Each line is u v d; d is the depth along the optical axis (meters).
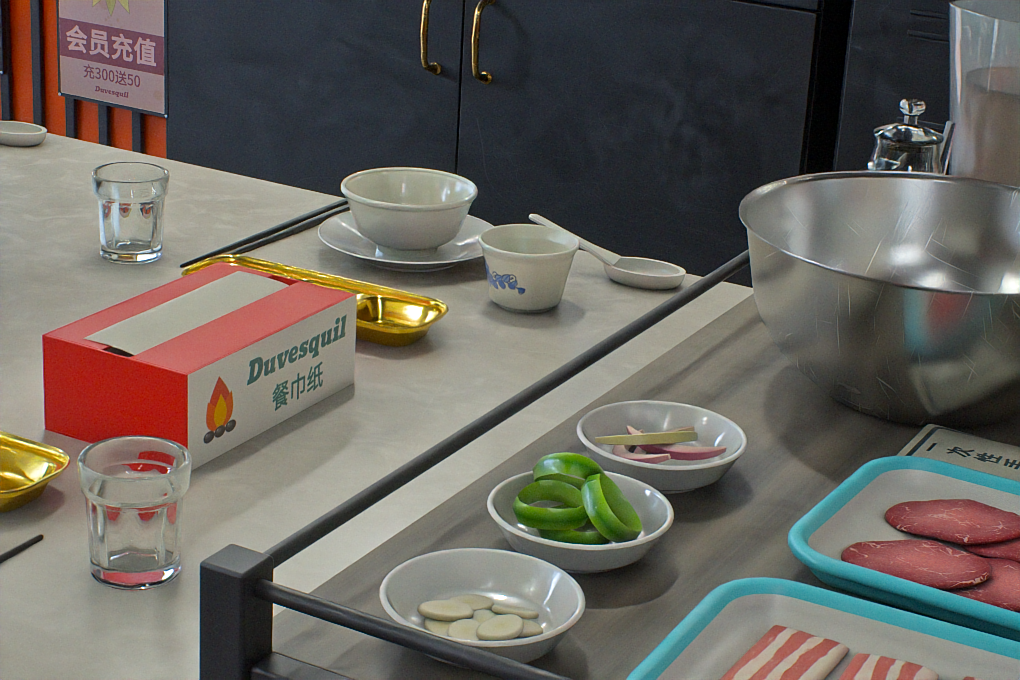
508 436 1.333
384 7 3.319
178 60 3.556
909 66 2.926
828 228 1.205
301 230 1.720
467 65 3.273
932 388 1.047
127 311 1.328
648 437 1.000
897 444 1.072
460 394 1.397
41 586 1.105
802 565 0.932
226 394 1.272
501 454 1.305
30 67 4.156
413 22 3.300
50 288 1.553
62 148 1.919
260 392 1.306
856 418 1.102
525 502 0.928
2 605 1.083
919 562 0.914
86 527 1.175
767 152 3.061
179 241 1.677
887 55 2.937
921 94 2.929
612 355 1.484
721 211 3.126
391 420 1.348
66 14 4.038
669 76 3.104
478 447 1.314
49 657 1.035
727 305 1.602
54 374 1.285
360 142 3.417
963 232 1.210
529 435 1.337
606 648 0.849
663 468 0.973
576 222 3.257
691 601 0.893
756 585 0.870
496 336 1.508
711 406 1.107
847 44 2.980
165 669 1.030
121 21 3.975
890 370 1.047
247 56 3.481
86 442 1.288
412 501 1.232
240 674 0.811
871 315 1.035
